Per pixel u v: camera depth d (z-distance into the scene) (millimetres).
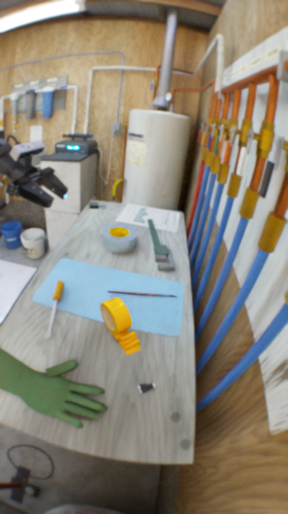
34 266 1997
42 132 1852
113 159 1963
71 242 834
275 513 81
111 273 706
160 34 1226
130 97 1617
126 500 560
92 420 336
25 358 425
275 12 219
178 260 806
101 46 1334
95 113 1725
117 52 1354
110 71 1483
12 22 685
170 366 460
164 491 539
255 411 298
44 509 418
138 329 539
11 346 442
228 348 521
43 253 2138
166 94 1265
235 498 185
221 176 603
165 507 429
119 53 1364
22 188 415
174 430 330
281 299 310
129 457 277
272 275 355
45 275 667
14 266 705
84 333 514
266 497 126
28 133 1860
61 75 1512
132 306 601
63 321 534
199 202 912
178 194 1671
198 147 1469
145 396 394
